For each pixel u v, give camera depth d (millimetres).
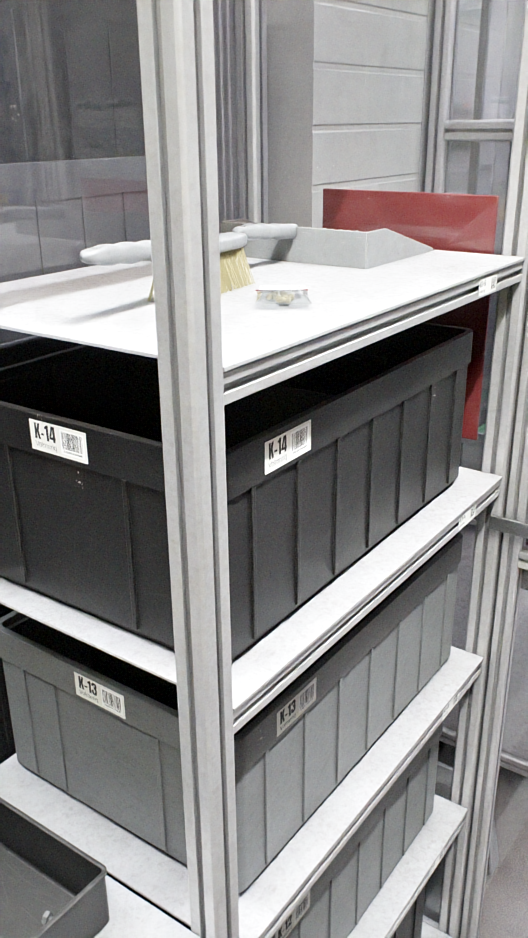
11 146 1106
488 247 1270
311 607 992
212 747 802
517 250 1224
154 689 1246
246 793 972
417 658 1334
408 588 1231
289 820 1080
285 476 890
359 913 1367
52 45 1124
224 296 971
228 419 1160
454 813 1595
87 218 1231
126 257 843
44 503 951
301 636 937
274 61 1487
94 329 824
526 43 1132
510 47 2084
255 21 1358
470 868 1656
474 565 1431
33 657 1106
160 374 682
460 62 1889
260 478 843
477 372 1343
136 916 933
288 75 1479
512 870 2035
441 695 1380
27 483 957
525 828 2155
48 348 1216
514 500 1365
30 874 982
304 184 1528
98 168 1223
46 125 1143
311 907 1196
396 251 1192
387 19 1606
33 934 909
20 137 1114
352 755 1203
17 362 1177
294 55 1461
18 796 1182
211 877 863
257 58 1382
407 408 1108
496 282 1177
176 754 996
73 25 1144
